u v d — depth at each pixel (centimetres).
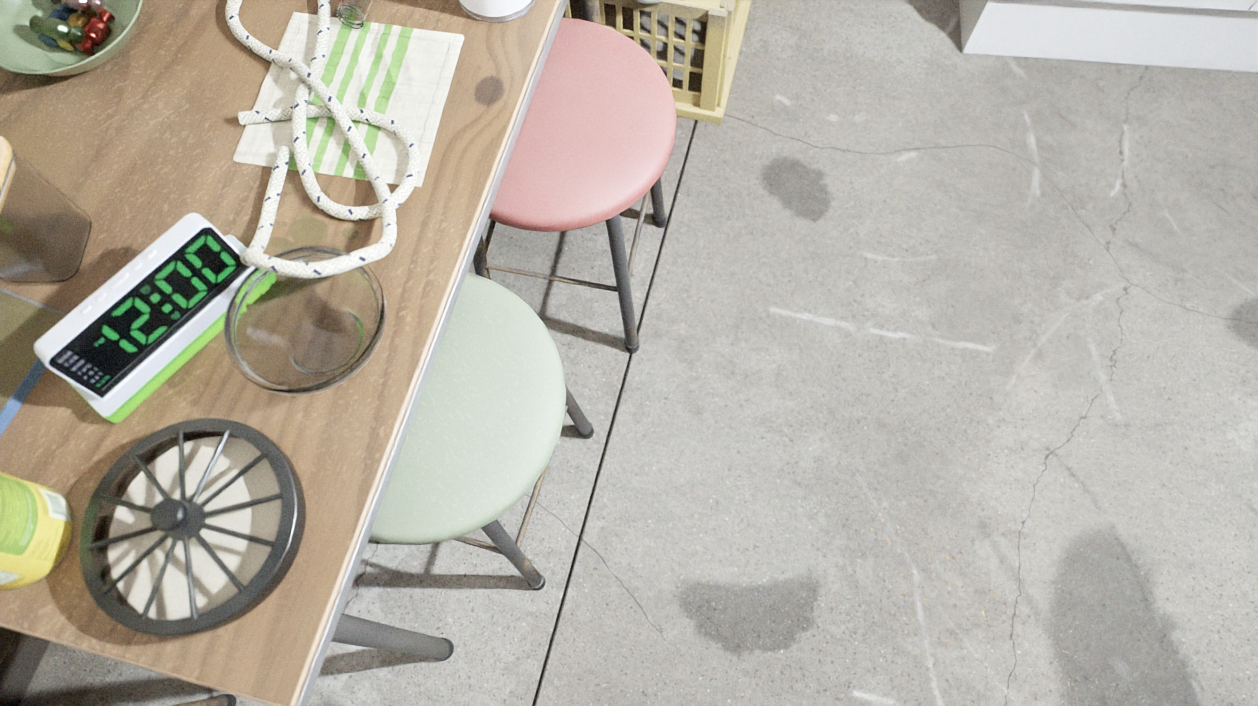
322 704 107.6
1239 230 133.7
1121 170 137.9
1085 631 111.0
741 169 137.9
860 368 124.9
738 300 129.1
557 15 78.8
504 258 131.8
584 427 115.6
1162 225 134.0
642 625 111.3
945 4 151.0
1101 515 116.8
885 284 130.1
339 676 108.9
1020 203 135.5
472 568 114.0
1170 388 123.8
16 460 62.3
